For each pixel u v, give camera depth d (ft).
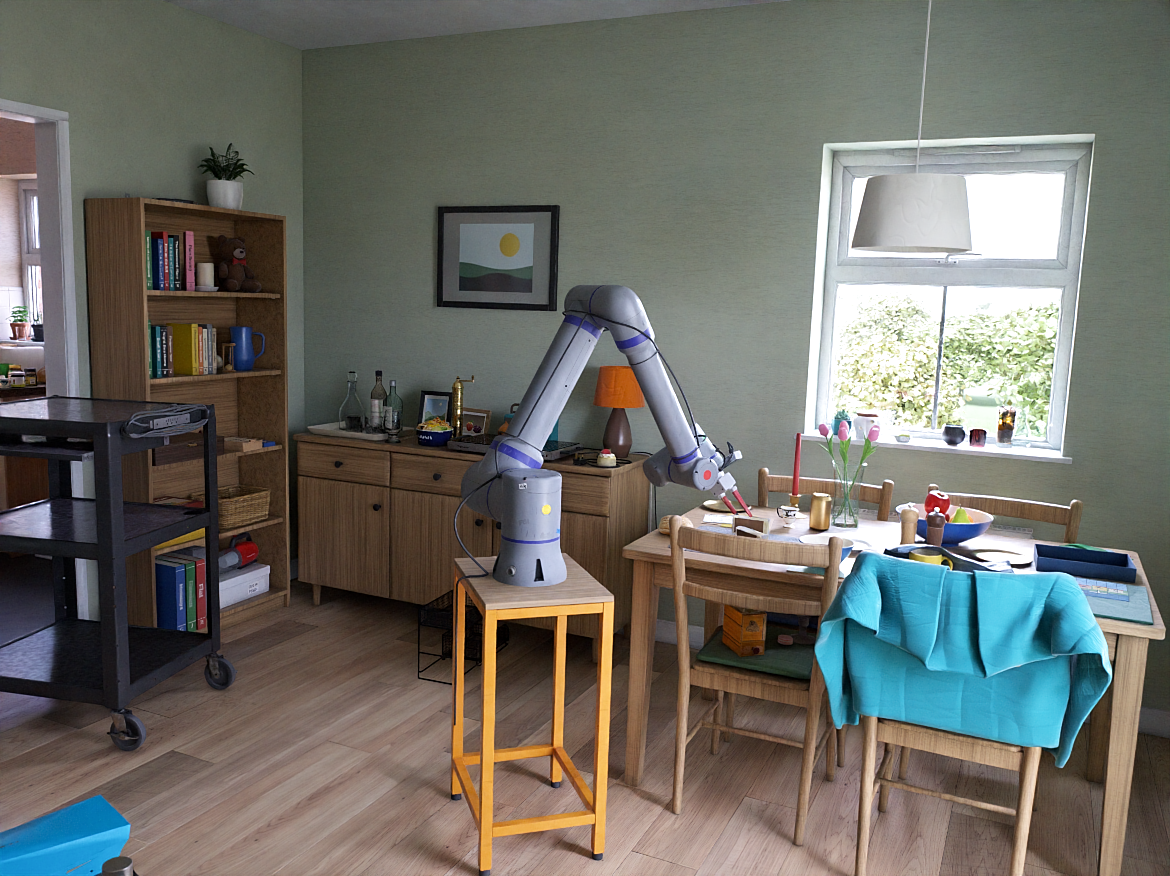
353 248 15.661
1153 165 10.833
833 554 8.381
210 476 11.462
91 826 6.120
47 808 9.065
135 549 10.221
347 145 15.481
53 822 6.151
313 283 16.091
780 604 8.615
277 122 15.318
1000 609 7.317
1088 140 11.486
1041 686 7.398
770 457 13.098
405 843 8.684
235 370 13.856
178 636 11.831
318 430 14.736
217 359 14.168
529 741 10.763
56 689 10.269
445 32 14.337
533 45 13.898
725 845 8.823
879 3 11.860
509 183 14.317
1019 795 7.719
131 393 12.399
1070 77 11.081
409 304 15.320
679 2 12.540
